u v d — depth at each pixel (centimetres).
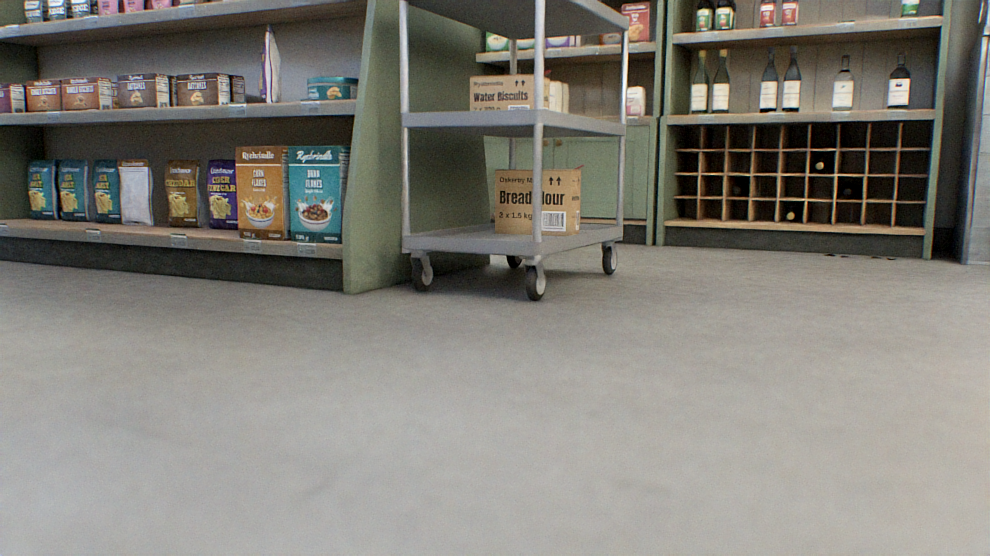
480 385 135.4
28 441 106.3
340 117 270.3
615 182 393.4
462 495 89.7
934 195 332.1
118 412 119.2
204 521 82.7
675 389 133.8
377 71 234.8
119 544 77.5
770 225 364.5
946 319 199.3
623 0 422.7
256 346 163.9
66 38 320.8
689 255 346.1
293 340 169.8
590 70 435.6
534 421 116.3
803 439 109.2
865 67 376.0
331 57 276.1
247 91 294.7
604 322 192.3
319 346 164.3
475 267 298.6
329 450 103.7
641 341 171.2
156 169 320.8
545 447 105.4
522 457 101.7
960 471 97.9
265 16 271.3
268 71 252.1
